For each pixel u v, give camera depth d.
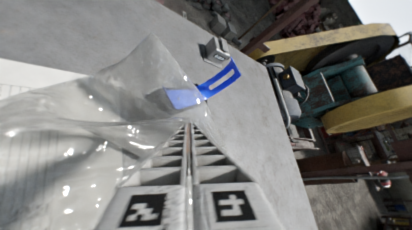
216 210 0.053
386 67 1.196
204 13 2.228
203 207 0.055
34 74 0.203
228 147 0.383
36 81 0.202
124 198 0.058
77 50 0.246
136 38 0.324
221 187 0.064
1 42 0.195
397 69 1.153
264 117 0.547
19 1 0.221
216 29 2.178
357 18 14.578
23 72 0.197
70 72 0.229
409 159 1.227
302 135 2.951
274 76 1.022
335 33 1.070
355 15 14.710
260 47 1.028
